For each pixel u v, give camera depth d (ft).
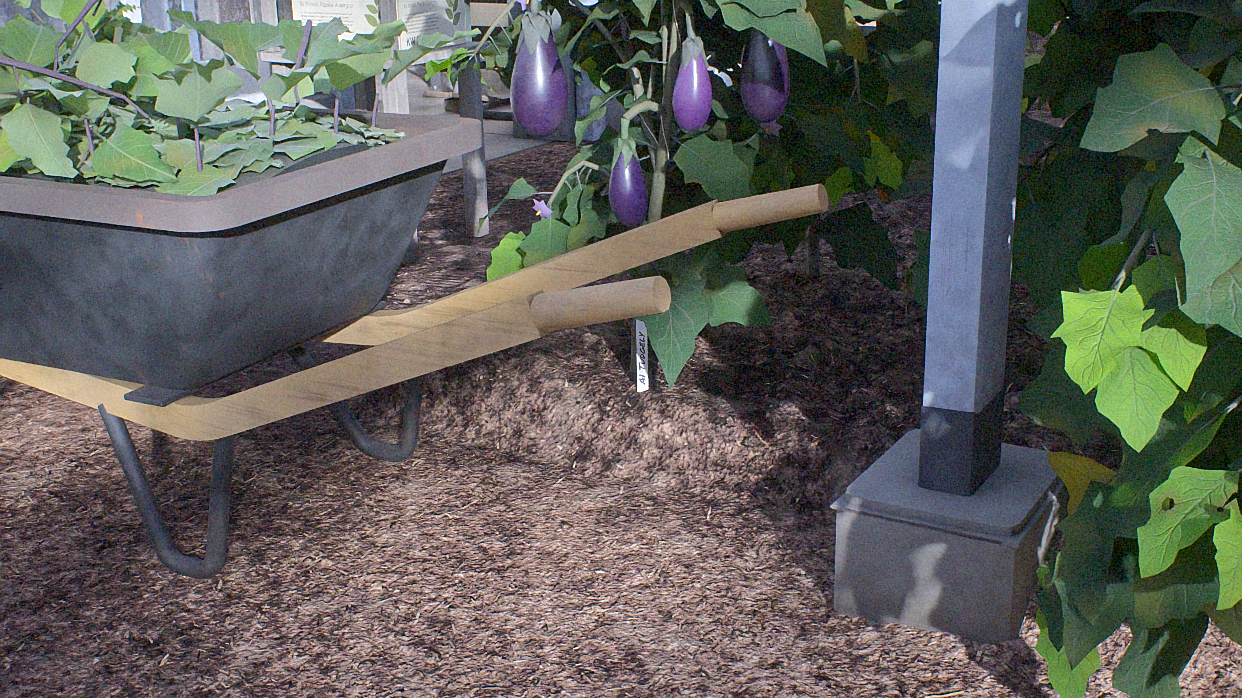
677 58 6.317
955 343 5.065
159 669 5.043
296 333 6.002
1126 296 3.463
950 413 5.145
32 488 6.615
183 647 5.230
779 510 6.198
